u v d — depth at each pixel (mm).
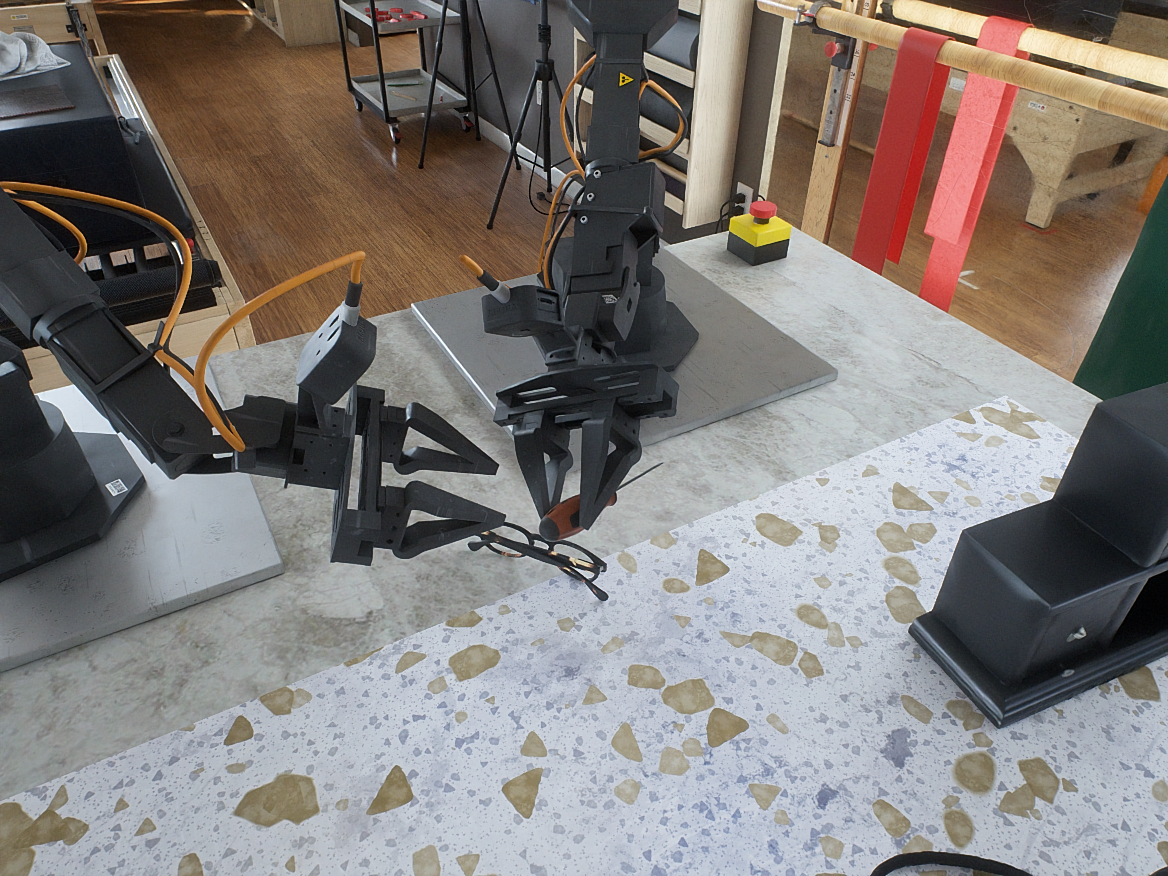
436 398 993
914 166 1830
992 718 649
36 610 715
